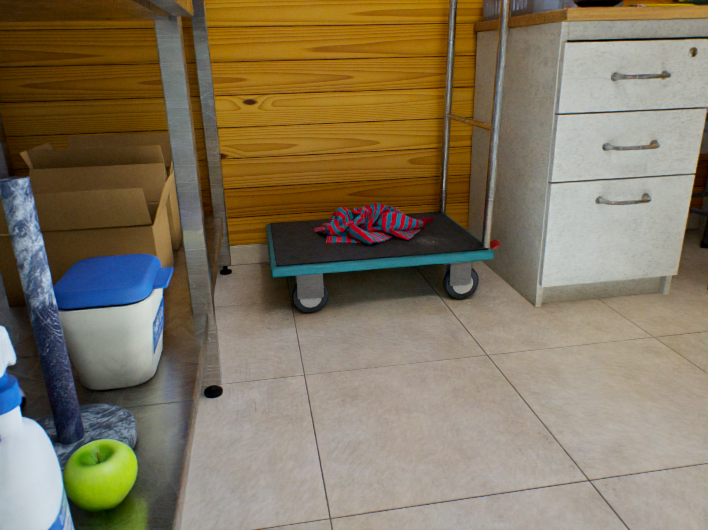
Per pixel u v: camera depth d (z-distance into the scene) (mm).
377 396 1166
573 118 1373
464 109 1887
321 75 1775
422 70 1822
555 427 1056
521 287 1629
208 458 997
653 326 1432
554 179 1417
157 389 857
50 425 745
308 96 1789
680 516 850
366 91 1815
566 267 1507
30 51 1621
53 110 1681
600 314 1504
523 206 1576
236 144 1801
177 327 1055
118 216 1121
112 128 1724
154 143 1613
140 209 1116
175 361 936
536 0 1451
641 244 1522
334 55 1762
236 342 1404
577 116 1373
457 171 1954
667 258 1551
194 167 1014
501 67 1396
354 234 1625
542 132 1440
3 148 1615
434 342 1380
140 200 1099
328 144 1849
